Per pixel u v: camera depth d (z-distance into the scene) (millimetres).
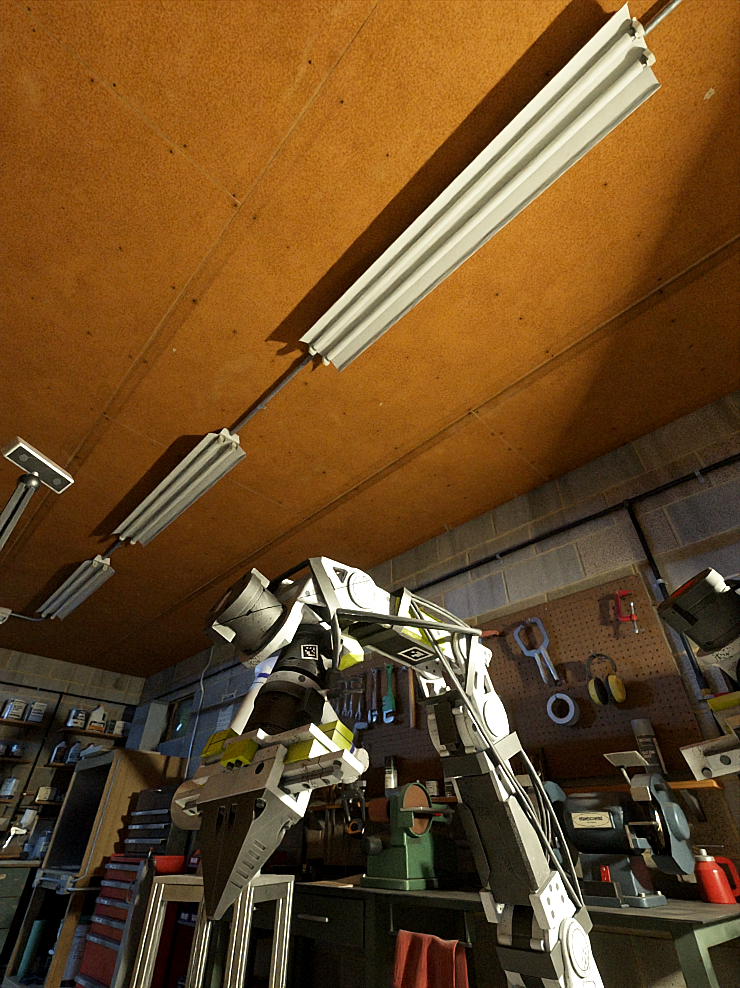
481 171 1320
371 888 1648
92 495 2651
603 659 1897
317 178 1381
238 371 1946
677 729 1626
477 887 1636
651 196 1409
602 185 1387
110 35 1141
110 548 3124
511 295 1666
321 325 1703
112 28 1132
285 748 342
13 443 620
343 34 1136
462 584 2647
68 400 2084
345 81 1206
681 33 1127
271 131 1292
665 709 1676
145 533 2870
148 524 2754
